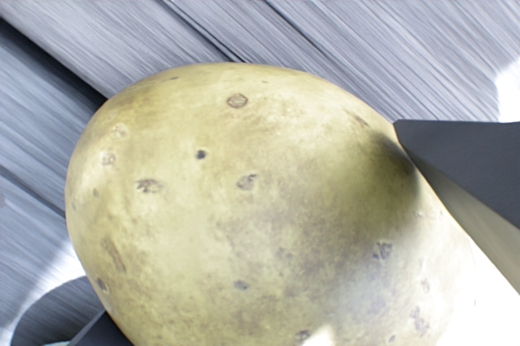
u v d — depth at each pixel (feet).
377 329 0.296
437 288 0.322
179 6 0.441
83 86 0.517
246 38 0.452
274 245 0.280
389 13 0.445
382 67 0.464
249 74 0.338
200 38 0.452
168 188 0.294
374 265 0.292
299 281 0.281
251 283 0.282
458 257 0.342
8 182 0.505
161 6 0.440
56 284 0.556
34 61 0.483
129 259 0.306
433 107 0.480
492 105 0.480
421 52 0.459
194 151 0.297
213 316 0.290
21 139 0.487
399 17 0.447
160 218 0.294
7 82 0.465
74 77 0.517
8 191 0.509
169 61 0.460
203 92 0.321
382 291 0.294
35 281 0.554
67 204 0.343
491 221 0.169
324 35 0.452
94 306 0.568
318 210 0.285
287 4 0.441
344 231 0.287
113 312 0.332
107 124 0.328
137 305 0.310
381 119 0.367
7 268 0.547
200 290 0.290
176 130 0.305
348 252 0.287
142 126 0.314
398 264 0.300
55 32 0.447
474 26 0.450
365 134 0.329
